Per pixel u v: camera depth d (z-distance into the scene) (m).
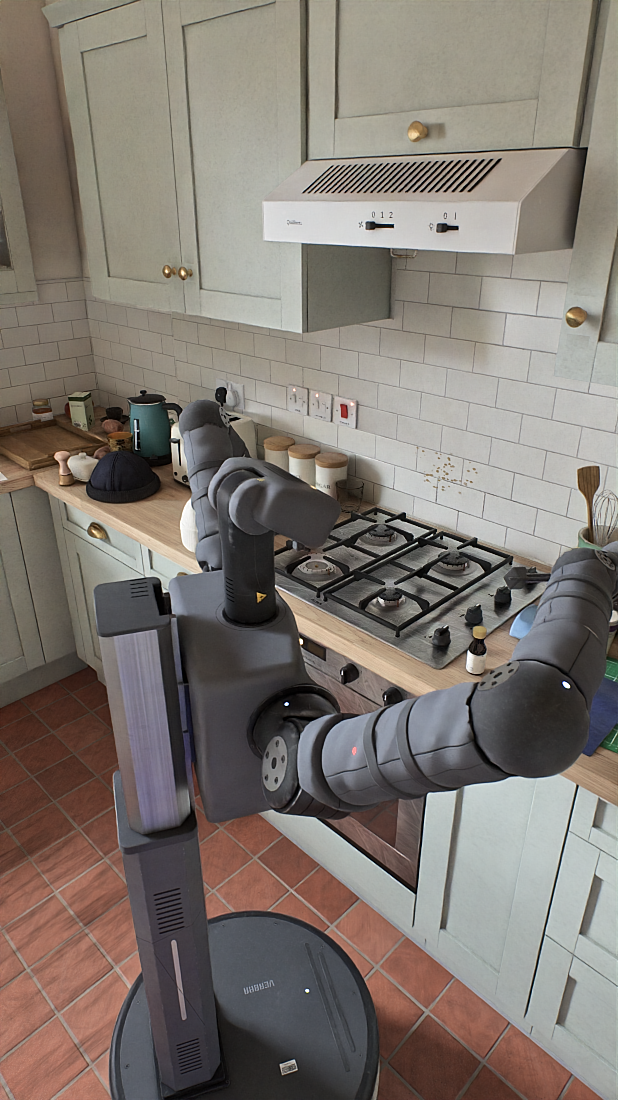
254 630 0.940
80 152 2.074
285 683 0.870
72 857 2.076
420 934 1.693
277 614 0.973
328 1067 1.337
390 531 1.890
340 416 2.104
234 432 1.363
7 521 2.394
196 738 0.940
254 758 0.908
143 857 1.013
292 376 2.209
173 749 0.967
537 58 1.126
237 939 1.568
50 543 2.537
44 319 2.841
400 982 1.744
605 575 0.777
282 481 0.877
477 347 1.719
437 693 0.647
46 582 2.575
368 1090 1.306
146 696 0.912
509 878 1.421
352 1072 1.329
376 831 1.698
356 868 1.800
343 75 1.383
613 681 1.341
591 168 1.115
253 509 0.861
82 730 2.572
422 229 1.204
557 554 1.747
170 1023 1.195
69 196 2.767
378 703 1.519
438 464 1.917
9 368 2.804
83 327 2.969
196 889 1.092
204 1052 1.260
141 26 1.725
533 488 1.735
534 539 1.779
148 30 1.712
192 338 2.507
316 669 1.641
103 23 1.820
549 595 0.723
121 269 2.132
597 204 1.125
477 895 1.509
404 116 1.311
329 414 2.134
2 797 2.285
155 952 1.107
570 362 1.239
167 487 2.255
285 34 1.438
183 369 2.605
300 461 2.133
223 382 2.449
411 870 1.630
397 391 1.936
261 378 2.315
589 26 1.055
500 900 1.462
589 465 1.614
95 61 1.904
